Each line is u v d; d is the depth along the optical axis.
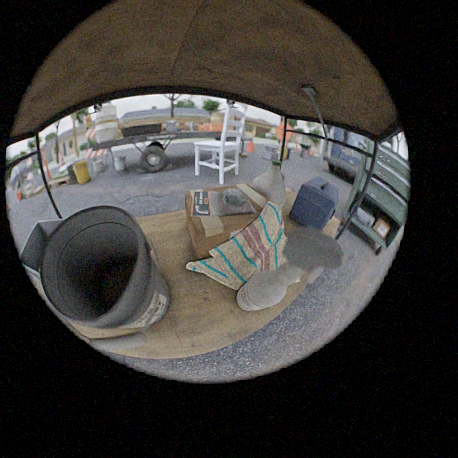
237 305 0.173
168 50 0.138
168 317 0.134
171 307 0.163
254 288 0.139
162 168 1.751
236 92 0.447
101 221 0.182
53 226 0.153
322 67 0.078
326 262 0.060
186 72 0.264
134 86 0.296
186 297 0.197
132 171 1.793
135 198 1.061
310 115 0.481
